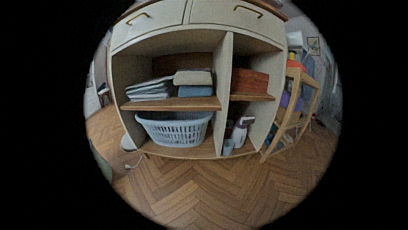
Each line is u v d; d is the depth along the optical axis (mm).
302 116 392
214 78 497
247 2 124
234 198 246
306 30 536
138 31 128
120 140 431
